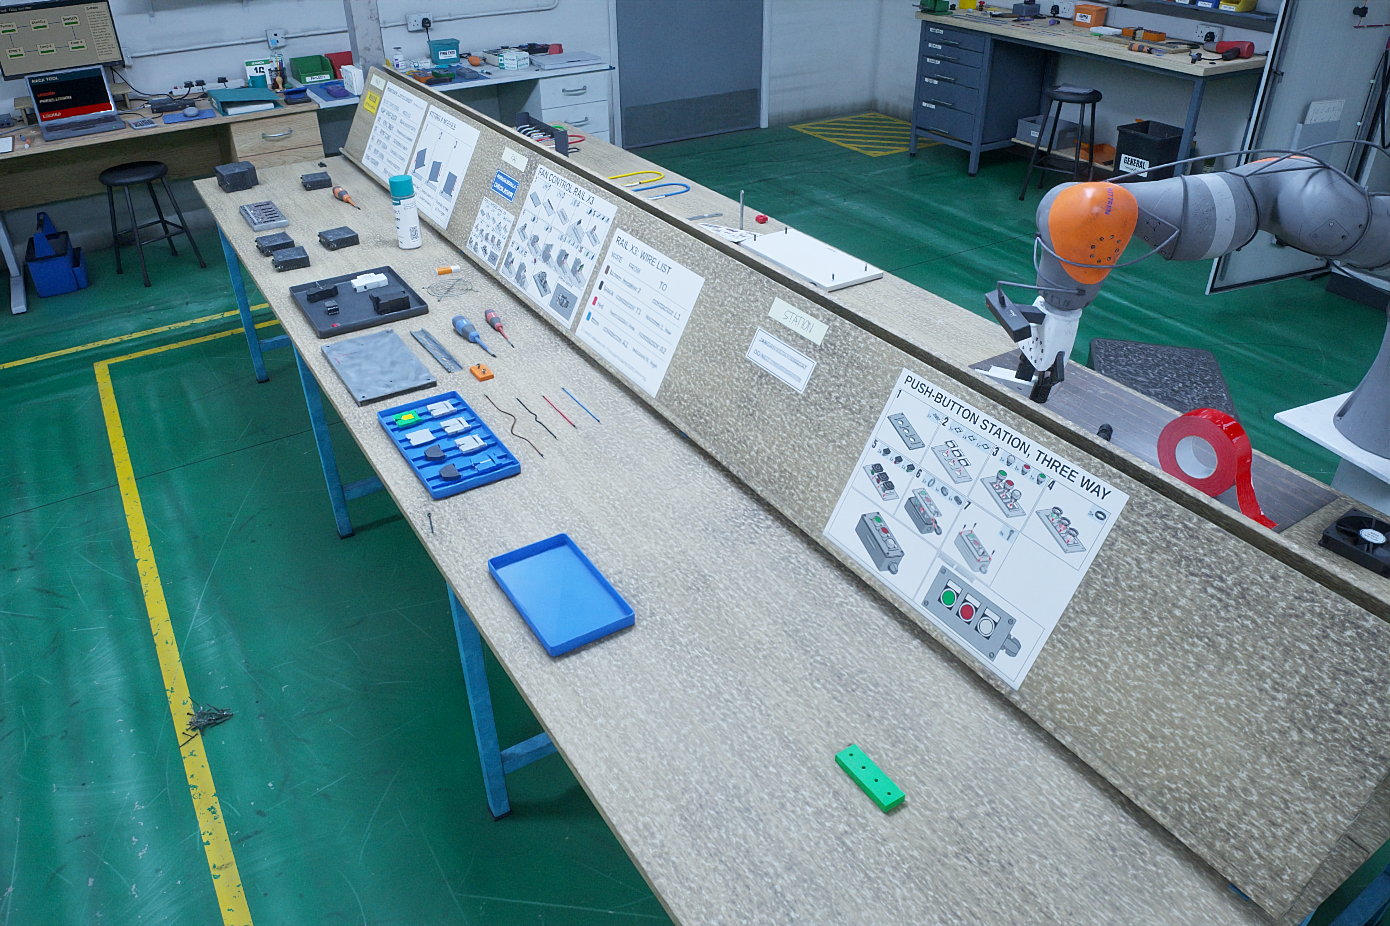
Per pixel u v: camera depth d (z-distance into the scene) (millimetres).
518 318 2399
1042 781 1217
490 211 2667
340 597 2749
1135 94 5656
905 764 1244
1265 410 3603
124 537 2988
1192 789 1124
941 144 6721
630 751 1266
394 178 2724
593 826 2107
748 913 1071
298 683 2467
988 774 1228
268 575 2831
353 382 2097
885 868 1117
